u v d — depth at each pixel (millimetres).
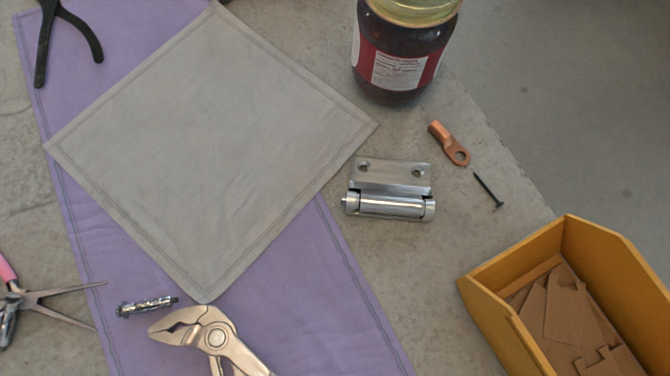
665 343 271
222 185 353
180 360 305
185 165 359
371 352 309
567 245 322
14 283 316
